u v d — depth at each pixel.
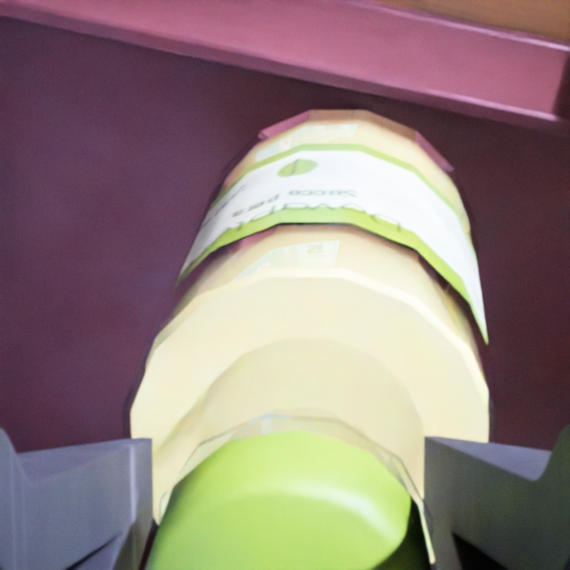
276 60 0.449
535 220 0.507
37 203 0.552
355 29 0.464
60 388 0.607
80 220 0.552
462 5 0.472
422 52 0.458
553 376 0.546
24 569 0.141
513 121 0.443
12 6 0.458
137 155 0.529
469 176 0.503
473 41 0.465
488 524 0.163
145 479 0.194
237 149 0.518
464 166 0.501
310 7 0.470
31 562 0.143
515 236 0.513
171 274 0.558
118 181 0.538
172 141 0.522
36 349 0.597
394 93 0.446
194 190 0.532
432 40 0.463
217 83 0.503
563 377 0.545
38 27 0.506
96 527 0.169
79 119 0.525
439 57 0.456
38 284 0.576
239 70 0.498
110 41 0.503
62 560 0.155
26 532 0.142
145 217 0.545
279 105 0.503
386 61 0.452
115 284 0.567
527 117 0.441
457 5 0.472
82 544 0.163
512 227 0.511
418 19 0.471
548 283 0.521
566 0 0.463
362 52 0.455
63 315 0.583
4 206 0.557
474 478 0.169
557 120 0.439
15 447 0.634
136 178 0.535
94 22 0.455
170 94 0.510
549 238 0.510
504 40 0.467
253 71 0.497
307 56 0.450
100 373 0.597
